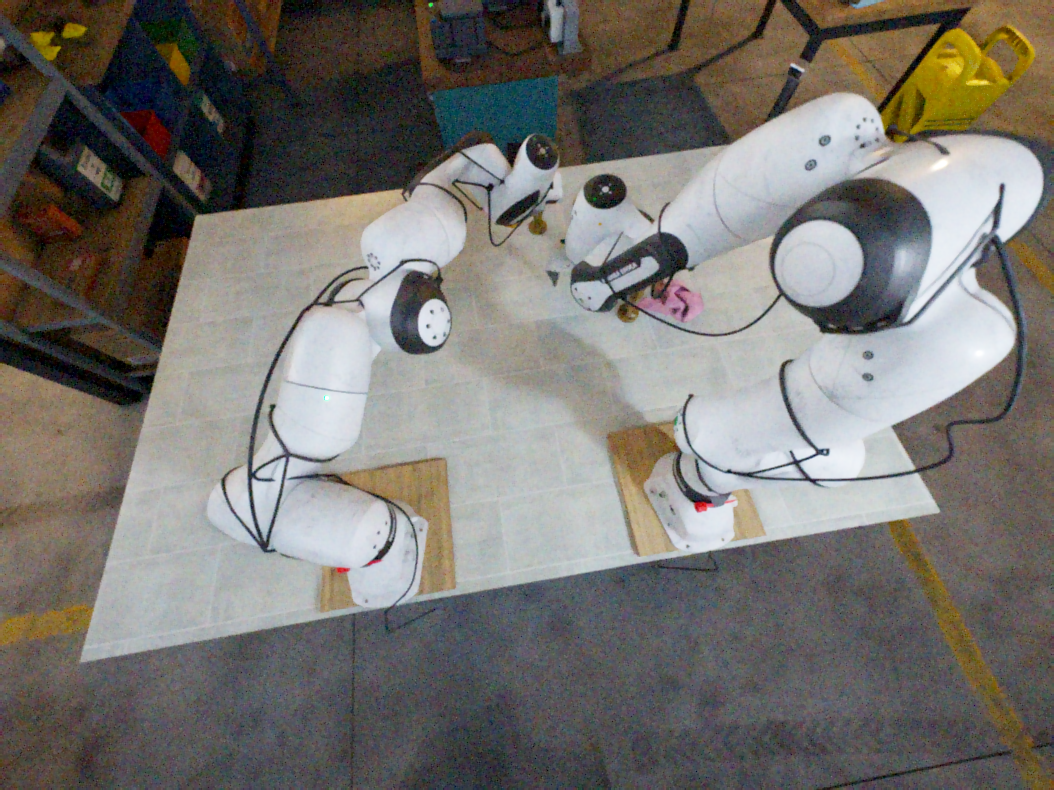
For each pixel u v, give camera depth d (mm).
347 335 498
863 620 1504
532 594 1570
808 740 1365
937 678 1427
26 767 1401
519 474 912
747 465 538
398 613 1557
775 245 322
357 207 1284
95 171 1659
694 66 2997
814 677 1436
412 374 1027
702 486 700
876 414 365
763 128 366
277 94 3003
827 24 1810
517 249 1192
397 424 971
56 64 1574
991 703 1394
